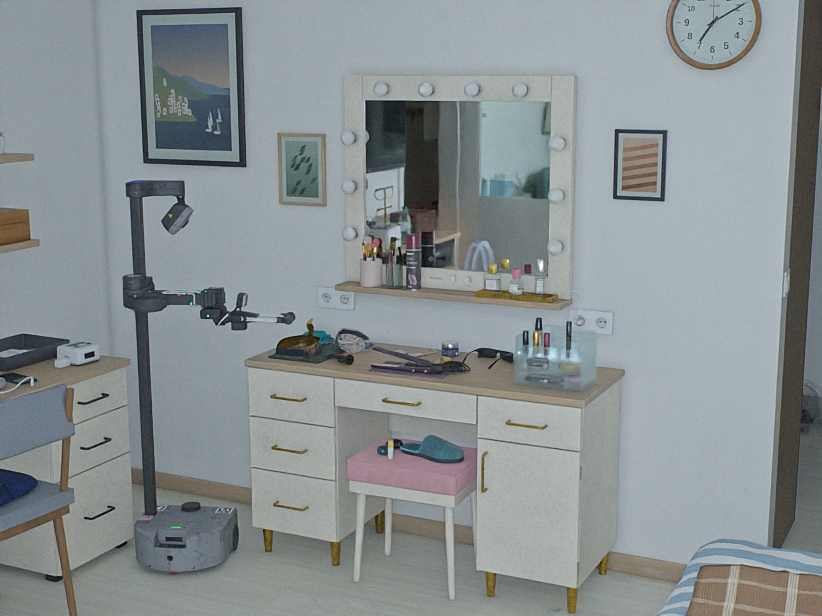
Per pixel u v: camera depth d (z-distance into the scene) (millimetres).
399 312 4635
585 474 3981
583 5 4111
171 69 4888
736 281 4048
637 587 4280
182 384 5162
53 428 3767
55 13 4814
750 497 4157
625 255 4201
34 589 4278
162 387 5213
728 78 3943
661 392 4231
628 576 4372
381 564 4484
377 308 4675
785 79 3866
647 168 4106
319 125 4645
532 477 4003
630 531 4374
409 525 4769
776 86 3882
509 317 4436
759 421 4097
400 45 4437
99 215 5149
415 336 4623
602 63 4118
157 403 5241
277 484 4468
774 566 2763
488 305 4465
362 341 4518
